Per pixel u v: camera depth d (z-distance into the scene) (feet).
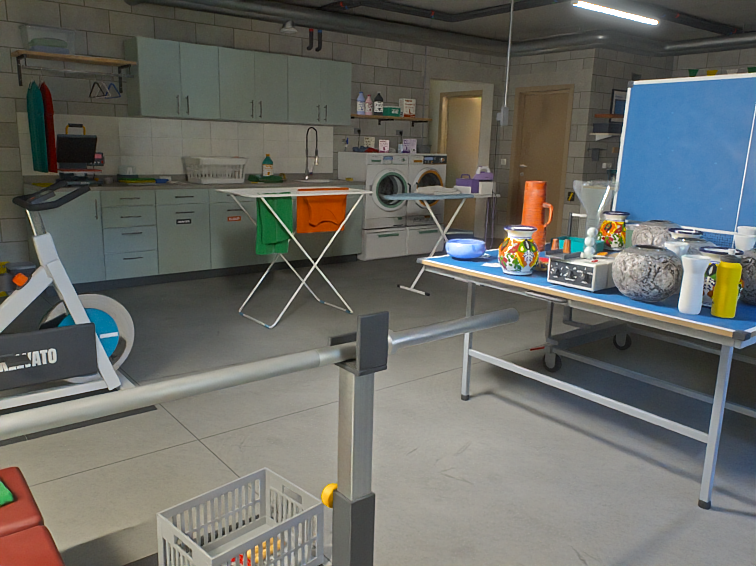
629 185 13.306
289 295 18.183
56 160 16.910
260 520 7.191
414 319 16.026
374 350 3.330
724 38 23.816
